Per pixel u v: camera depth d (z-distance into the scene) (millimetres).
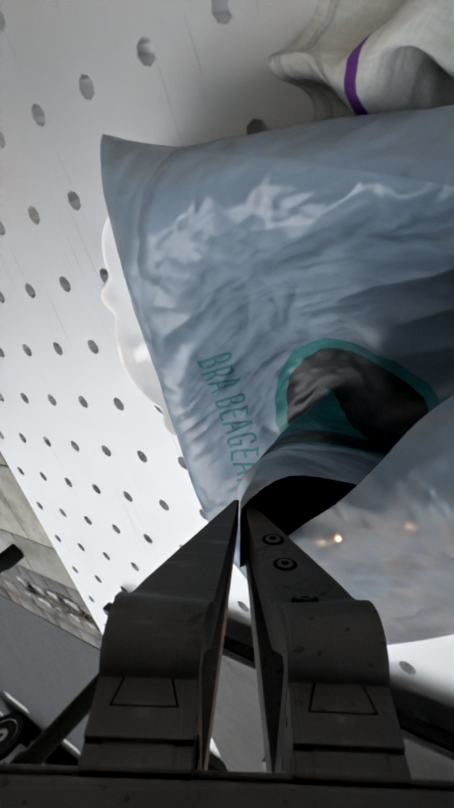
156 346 302
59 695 4928
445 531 172
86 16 301
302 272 235
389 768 98
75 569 765
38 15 321
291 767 103
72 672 4224
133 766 98
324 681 112
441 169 168
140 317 295
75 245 405
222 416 333
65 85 335
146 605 118
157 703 108
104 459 546
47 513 715
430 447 167
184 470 468
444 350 239
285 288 251
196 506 485
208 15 260
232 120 279
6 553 3418
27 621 4283
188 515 501
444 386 246
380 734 103
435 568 197
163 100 298
